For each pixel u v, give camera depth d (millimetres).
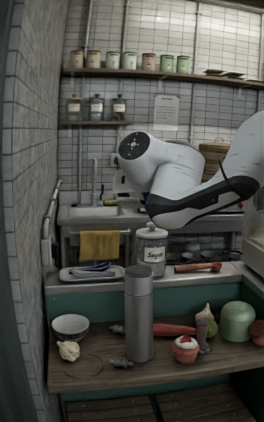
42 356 934
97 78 2188
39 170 1143
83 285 1105
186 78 2266
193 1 2234
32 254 925
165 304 1233
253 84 2339
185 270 1264
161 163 740
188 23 2272
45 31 971
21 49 605
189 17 2262
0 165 600
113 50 2168
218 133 2564
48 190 1548
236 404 1237
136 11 2136
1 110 575
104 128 2296
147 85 2310
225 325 1108
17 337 690
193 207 676
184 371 946
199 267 1274
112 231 2036
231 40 2403
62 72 2099
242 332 1098
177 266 1259
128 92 2282
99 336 1079
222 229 2323
